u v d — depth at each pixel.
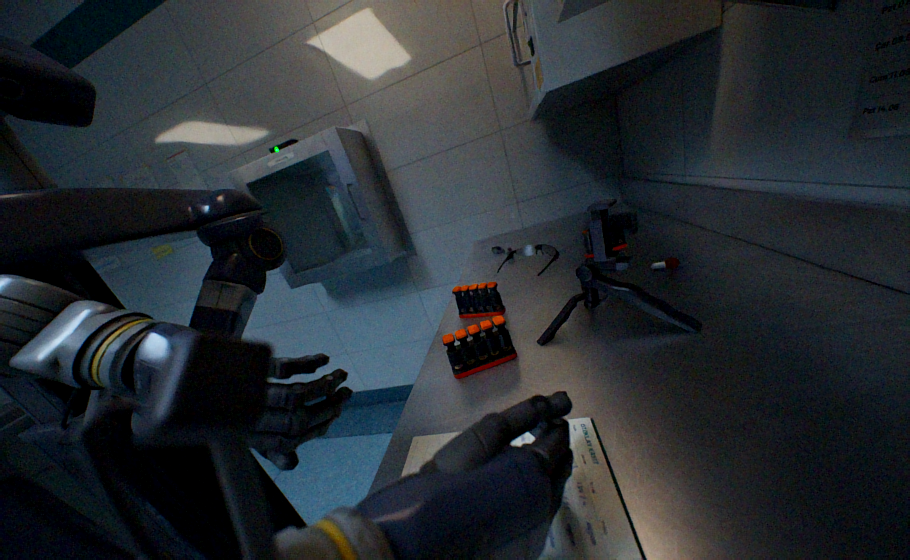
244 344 0.085
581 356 0.411
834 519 0.192
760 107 0.489
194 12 1.166
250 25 1.150
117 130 1.430
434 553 0.119
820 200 0.415
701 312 0.420
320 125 1.257
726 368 0.322
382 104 1.183
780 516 0.201
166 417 0.065
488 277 0.837
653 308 0.407
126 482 0.442
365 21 1.081
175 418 0.066
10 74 0.310
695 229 0.702
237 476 0.083
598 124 1.085
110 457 0.432
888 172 0.343
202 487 0.530
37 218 0.322
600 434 0.296
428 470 0.150
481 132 1.162
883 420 0.234
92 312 0.224
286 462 0.234
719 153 0.606
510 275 0.797
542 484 0.153
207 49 1.213
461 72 1.093
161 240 0.491
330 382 0.243
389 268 1.479
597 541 0.210
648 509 0.227
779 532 0.194
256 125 1.304
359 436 1.662
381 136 1.232
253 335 1.836
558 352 0.435
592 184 1.169
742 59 0.502
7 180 0.328
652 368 0.353
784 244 0.486
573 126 1.101
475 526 0.132
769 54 0.452
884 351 0.285
